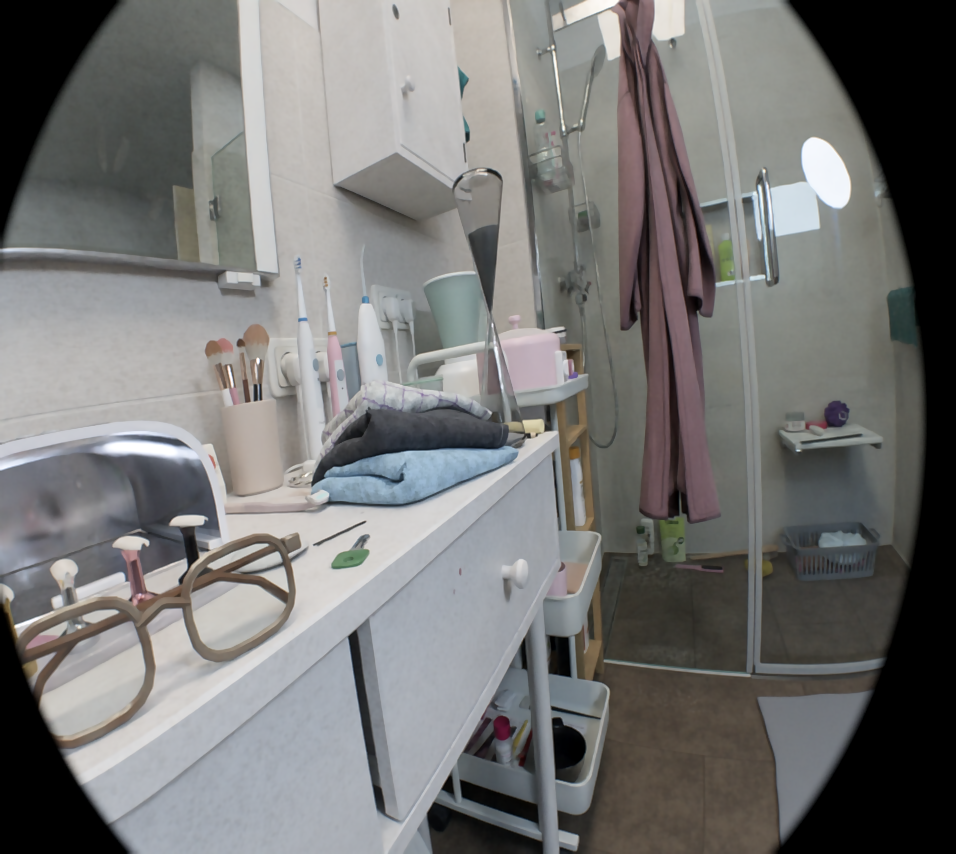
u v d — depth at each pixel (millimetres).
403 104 785
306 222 770
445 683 331
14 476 312
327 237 818
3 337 359
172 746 137
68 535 351
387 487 374
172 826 141
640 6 1015
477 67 1340
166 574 286
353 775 234
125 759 122
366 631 262
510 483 449
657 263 1045
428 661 311
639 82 1014
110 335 469
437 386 949
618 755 1020
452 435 425
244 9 614
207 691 154
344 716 232
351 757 234
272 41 704
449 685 336
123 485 399
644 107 1007
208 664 173
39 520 329
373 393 445
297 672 192
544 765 653
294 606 218
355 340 875
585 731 934
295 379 688
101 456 382
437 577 330
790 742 890
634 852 775
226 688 160
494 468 449
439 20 946
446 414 455
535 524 553
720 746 964
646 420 1124
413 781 284
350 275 872
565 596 719
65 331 423
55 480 345
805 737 887
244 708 166
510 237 1355
